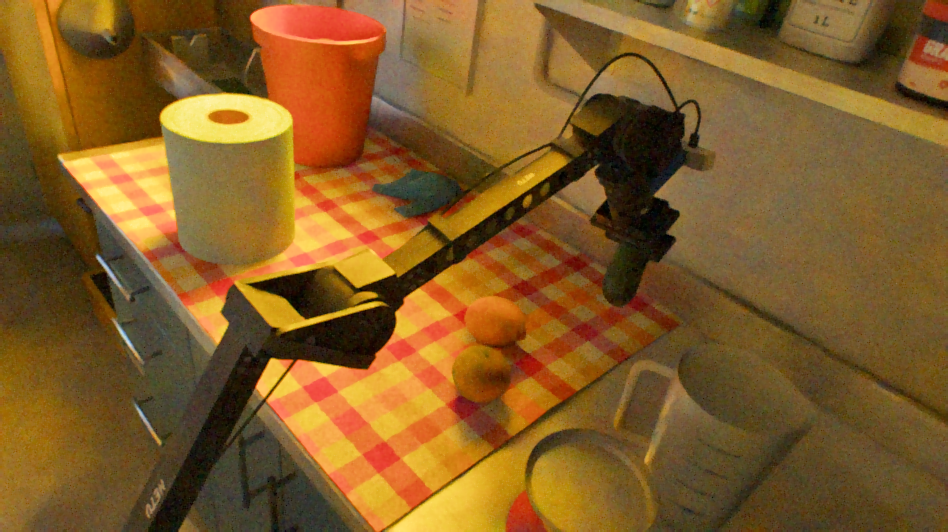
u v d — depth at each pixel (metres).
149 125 2.025
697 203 1.033
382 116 1.528
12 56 2.063
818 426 0.918
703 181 1.013
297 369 0.860
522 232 1.246
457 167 1.386
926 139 0.584
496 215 0.661
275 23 1.321
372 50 1.230
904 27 0.766
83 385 1.921
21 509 1.582
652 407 0.902
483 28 1.250
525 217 1.282
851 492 0.826
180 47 1.888
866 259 0.876
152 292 1.187
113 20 1.749
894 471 0.867
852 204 0.867
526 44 1.185
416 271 0.621
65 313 2.161
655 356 0.996
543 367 0.930
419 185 1.266
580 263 1.174
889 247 0.851
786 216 0.936
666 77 1.004
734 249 1.011
